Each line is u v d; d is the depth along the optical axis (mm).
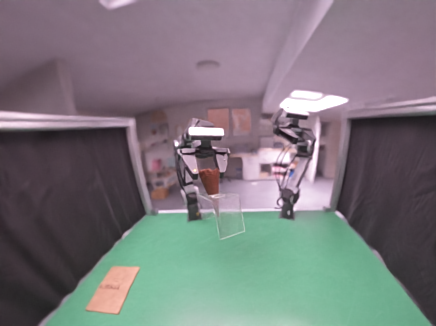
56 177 304
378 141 494
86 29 526
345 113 615
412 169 356
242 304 393
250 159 4146
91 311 293
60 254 315
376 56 655
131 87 1825
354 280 435
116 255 534
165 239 661
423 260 310
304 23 638
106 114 2664
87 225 442
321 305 373
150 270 486
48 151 265
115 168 602
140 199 839
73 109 955
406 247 376
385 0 272
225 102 3870
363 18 391
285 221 803
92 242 465
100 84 1365
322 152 5259
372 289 389
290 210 798
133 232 701
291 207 792
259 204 2960
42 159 253
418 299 301
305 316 349
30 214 227
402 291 352
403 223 403
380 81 996
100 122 428
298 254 576
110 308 318
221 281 467
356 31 490
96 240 486
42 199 263
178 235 693
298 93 2850
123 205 681
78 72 935
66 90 819
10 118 143
